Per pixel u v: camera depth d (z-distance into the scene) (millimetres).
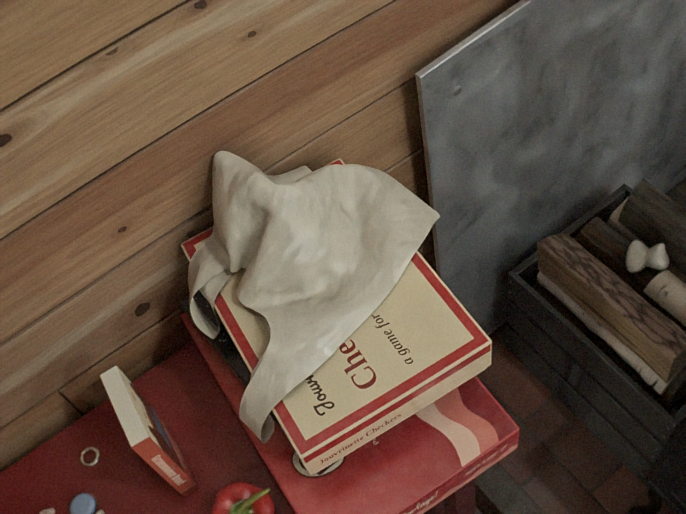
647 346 1187
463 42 987
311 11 843
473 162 1171
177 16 742
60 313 901
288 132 946
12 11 633
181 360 1057
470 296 1469
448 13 981
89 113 751
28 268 826
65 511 945
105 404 1034
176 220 924
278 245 839
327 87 937
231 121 877
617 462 1472
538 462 1503
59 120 734
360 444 802
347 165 932
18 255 806
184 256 974
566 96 1218
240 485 867
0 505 963
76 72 712
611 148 1445
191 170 887
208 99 835
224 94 845
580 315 1338
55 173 770
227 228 867
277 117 918
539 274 1395
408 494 822
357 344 819
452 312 823
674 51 1355
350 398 782
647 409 1249
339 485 841
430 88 994
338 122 990
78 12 674
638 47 1264
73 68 710
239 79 844
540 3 1020
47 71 692
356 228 904
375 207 911
